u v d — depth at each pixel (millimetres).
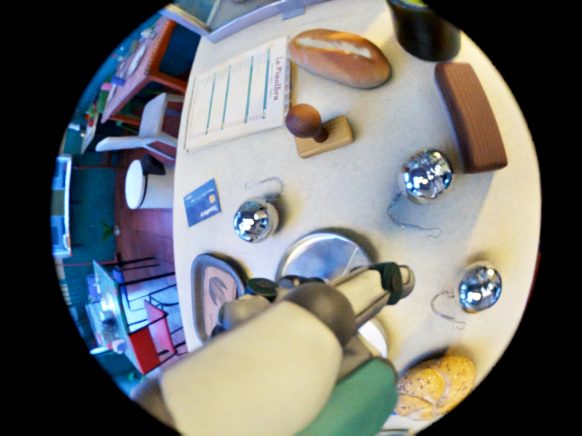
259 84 269
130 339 895
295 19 249
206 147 320
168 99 1301
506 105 139
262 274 283
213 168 318
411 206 202
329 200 240
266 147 274
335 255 227
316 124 175
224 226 310
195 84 332
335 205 237
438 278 189
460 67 135
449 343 178
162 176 1203
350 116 225
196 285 330
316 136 206
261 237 239
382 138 211
